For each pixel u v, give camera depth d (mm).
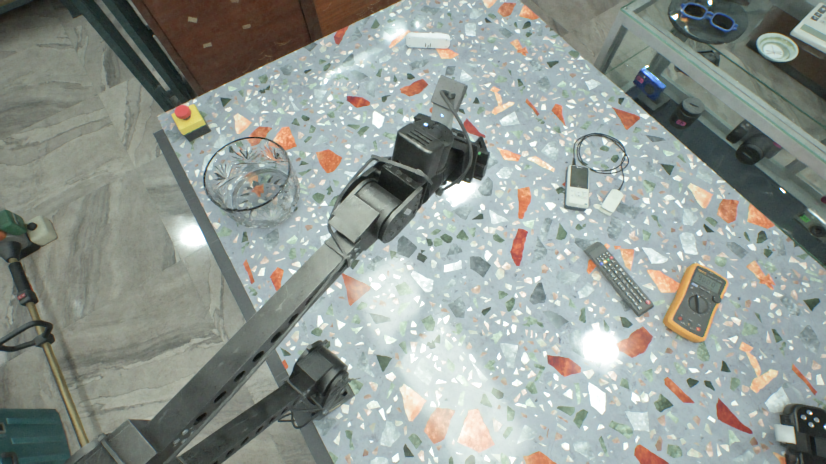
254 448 1584
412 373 922
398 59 1300
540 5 2521
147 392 1674
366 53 1313
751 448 849
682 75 2277
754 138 1194
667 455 847
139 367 1714
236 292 1010
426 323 966
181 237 1948
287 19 1854
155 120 2231
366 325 967
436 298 990
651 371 913
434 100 540
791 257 1011
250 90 1262
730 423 868
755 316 956
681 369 913
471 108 1216
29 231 1899
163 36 1592
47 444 1514
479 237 1051
